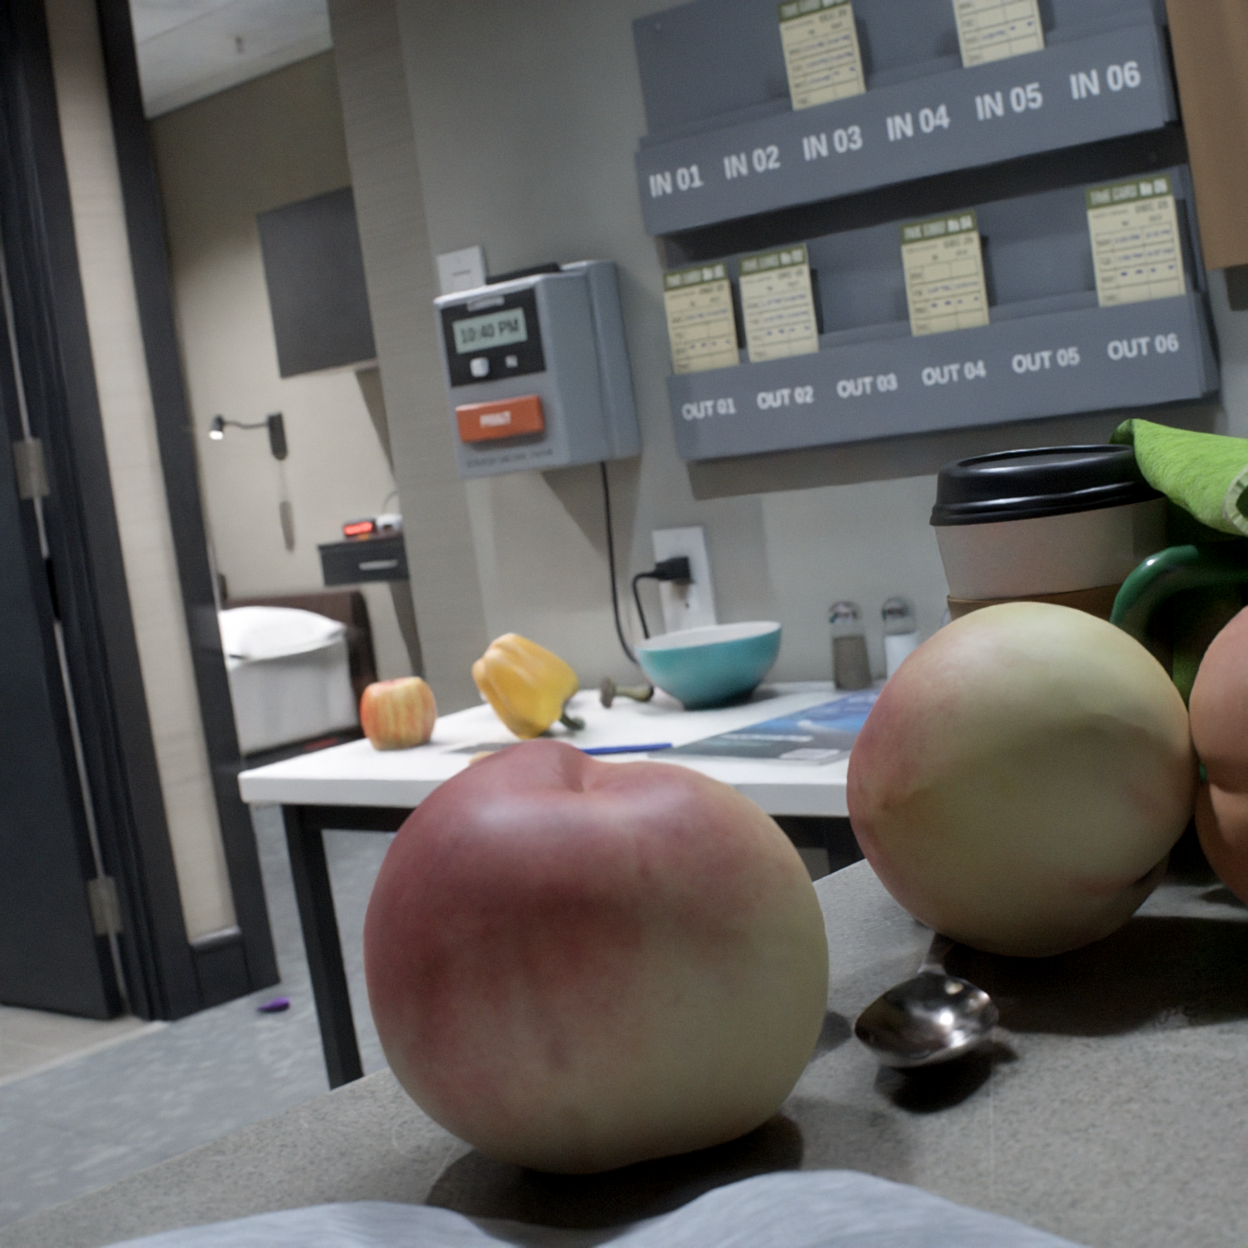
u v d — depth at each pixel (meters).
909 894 0.441
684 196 2.067
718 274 2.066
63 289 3.940
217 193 7.403
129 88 4.068
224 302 7.474
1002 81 1.802
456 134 2.312
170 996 4.057
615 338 2.178
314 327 6.654
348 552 6.803
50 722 4.060
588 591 2.293
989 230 1.873
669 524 2.197
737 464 2.122
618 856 0.341
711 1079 0.345
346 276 6.510
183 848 4.121
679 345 2.113
